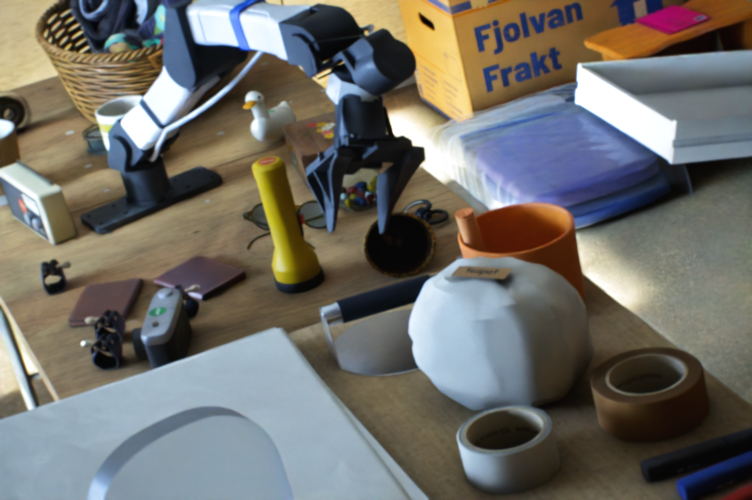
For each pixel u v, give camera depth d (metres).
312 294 2.569
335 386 2.272
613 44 4.492
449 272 2.145
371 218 2.737
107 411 2.264
